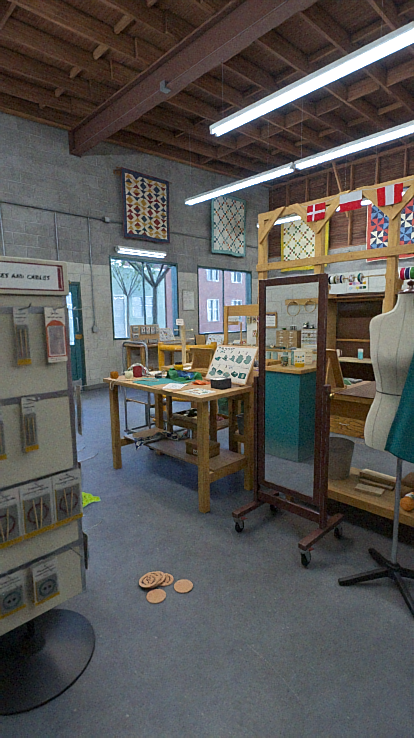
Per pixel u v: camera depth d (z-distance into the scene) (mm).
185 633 1719
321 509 2245
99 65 5318
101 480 3361
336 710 1374
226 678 1502
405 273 3854
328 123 7182
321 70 3594
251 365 2957
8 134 6208
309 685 1468
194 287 9311
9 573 1349
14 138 6274
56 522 1431
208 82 5859
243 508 2526
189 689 1460
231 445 3454
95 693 1451
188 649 1636
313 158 5545
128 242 7929
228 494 3057
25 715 1374
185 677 1509
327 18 4719
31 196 6540
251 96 6532
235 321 6567
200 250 9333
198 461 2744
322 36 5126
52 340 1352
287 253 10607
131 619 1804
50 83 5475
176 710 1383
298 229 10273
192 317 9358
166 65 5046
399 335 1763
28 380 1334
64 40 4961
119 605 1893
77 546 1526
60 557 1480
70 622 1765
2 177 6207
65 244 7023
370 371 4645
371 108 7022
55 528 1455
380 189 3892
